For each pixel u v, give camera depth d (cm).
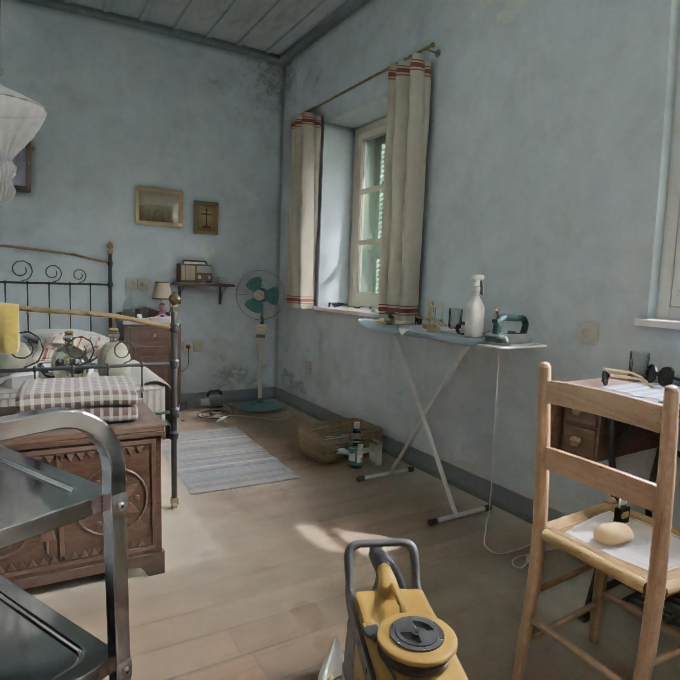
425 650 99.1
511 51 247.6
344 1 352.4
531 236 241.9
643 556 124.4
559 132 227.3
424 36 299.9
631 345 203.1
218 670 144.6
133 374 261.2
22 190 361.7
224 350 458.2
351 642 122.0
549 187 232.7
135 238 410.6
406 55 314.2
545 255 235.7
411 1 308.6
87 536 177.7
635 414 110.0
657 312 200.0
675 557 124.1
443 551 216.8
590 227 216.5
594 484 119.4
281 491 273.3
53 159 375.4
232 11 370.6
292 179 409.5
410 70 284.5
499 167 256.6
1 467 89.4
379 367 347.0
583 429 172.4
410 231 296.7
